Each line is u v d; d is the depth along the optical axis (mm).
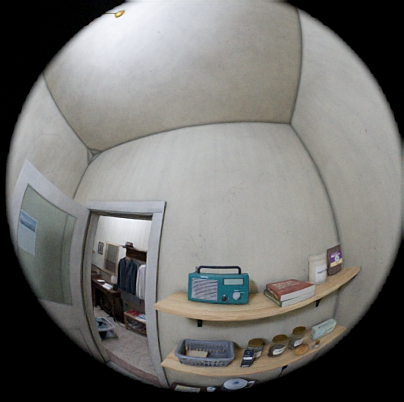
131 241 2212
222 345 255
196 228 641
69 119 716
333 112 372
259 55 480
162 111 962
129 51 395
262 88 728
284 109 851
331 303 224
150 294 463
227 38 396
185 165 873
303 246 483
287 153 794
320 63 238
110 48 288
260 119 999
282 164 753
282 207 615
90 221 835
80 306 305
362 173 257
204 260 552
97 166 1167
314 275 307
